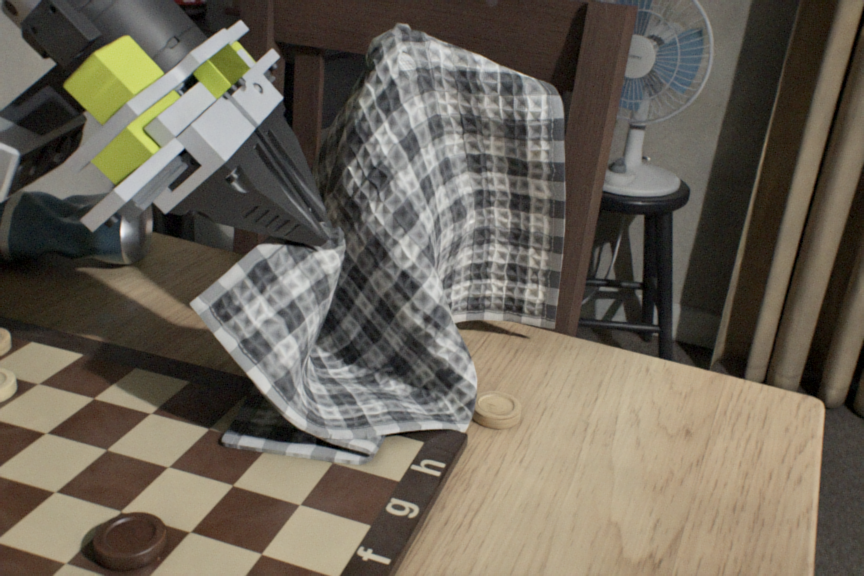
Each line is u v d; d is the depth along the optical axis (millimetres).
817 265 1867
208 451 425
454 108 474
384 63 454
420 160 463
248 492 399
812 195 1977
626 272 2232
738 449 467
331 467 419
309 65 957
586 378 522
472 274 534
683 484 437
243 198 401
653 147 2092
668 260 1881
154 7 391
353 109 460
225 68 402
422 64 458
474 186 503
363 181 456
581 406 494
